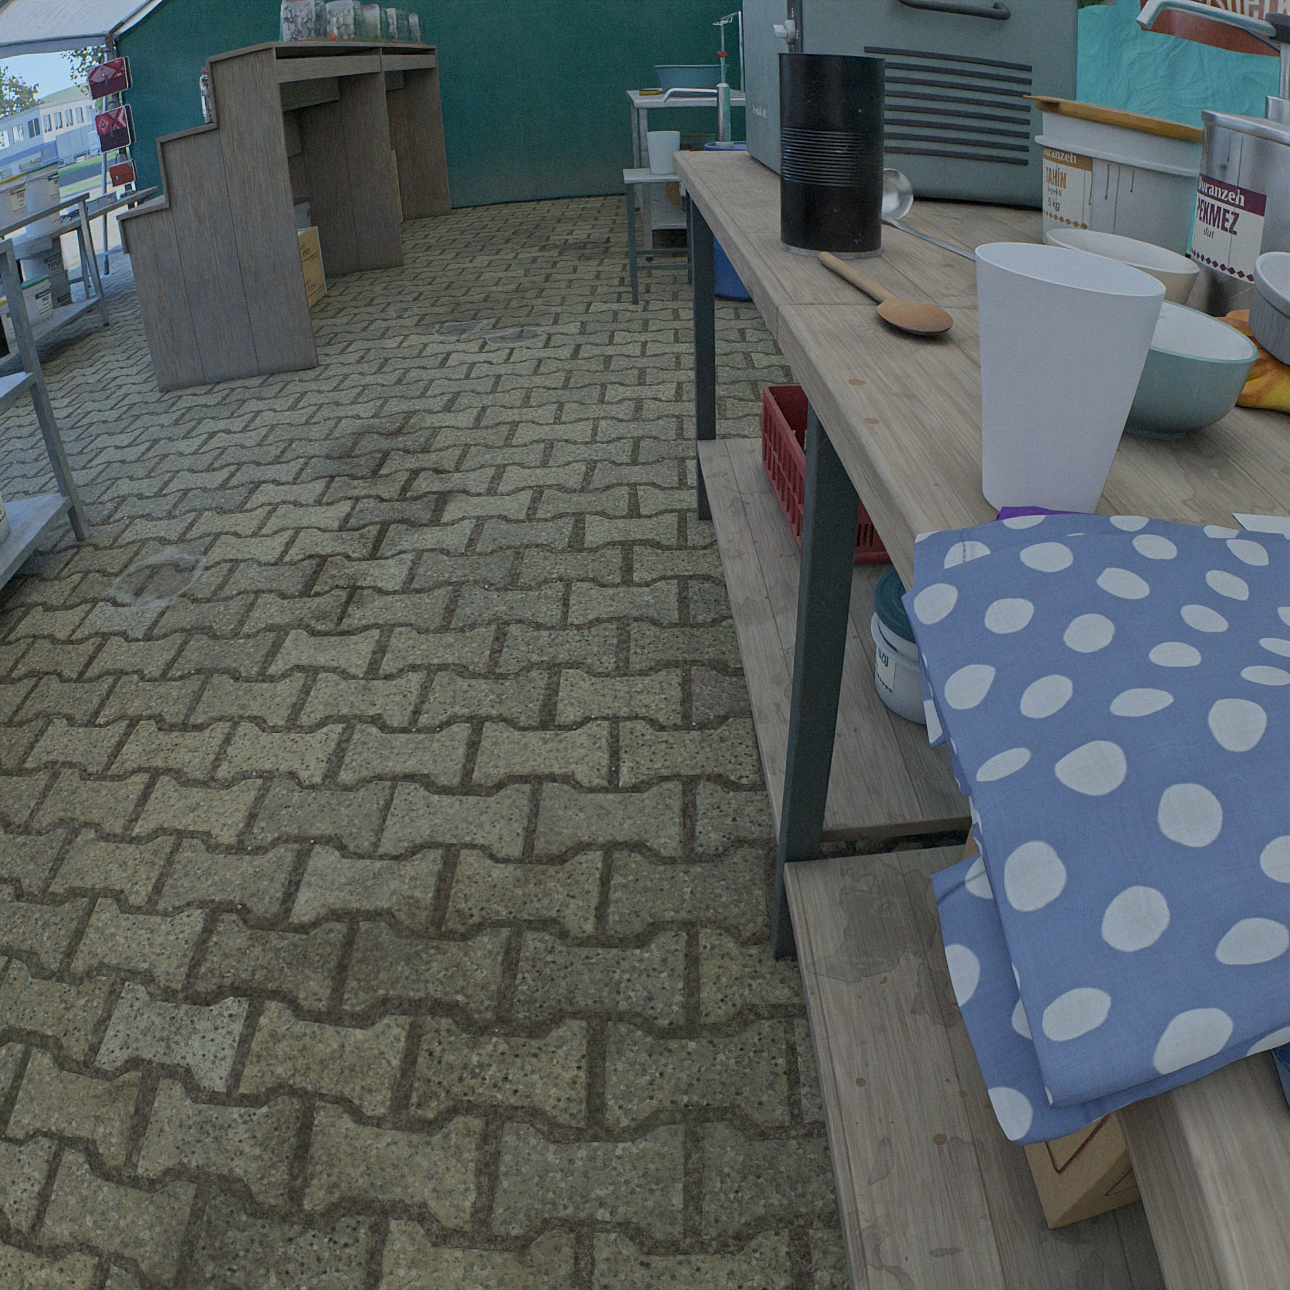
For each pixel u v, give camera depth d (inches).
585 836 51.73
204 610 72.53
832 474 28.85
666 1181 35.07
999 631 11.99
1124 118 28.21
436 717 60.51
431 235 200.90
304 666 65.73
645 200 155.17
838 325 24.31
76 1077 37.71
